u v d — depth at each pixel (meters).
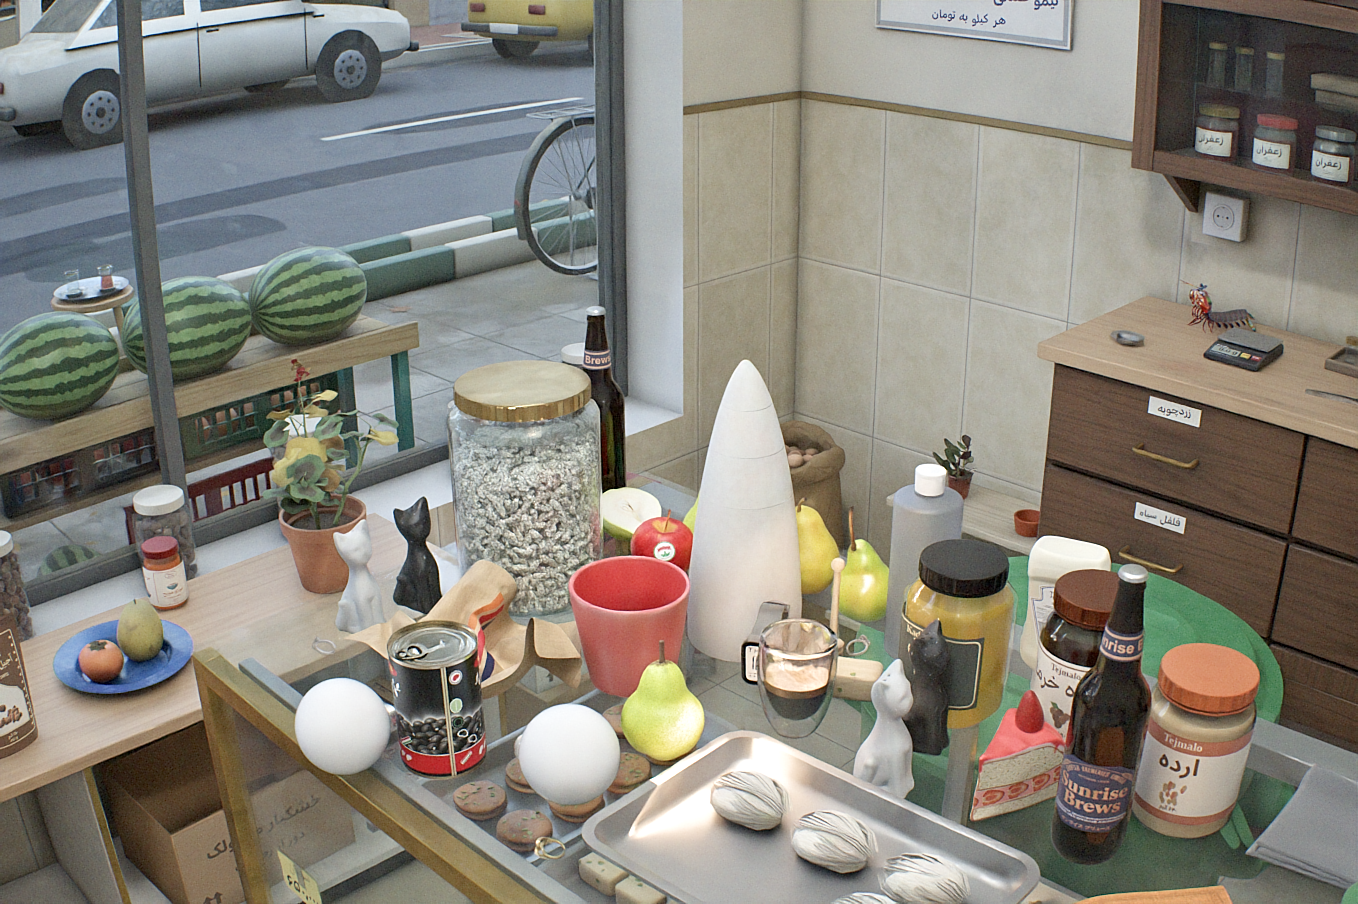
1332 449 2.049
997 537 2.813
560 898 0.970
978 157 2.897
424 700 1.062
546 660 1.246
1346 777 1.067
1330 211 2.358
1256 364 2.253
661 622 1.173
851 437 3.371
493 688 1.191
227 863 2.132
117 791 2.157
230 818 1.343
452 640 1.094
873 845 1.011
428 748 1.079
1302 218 2.405
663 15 2.886
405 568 1.346
